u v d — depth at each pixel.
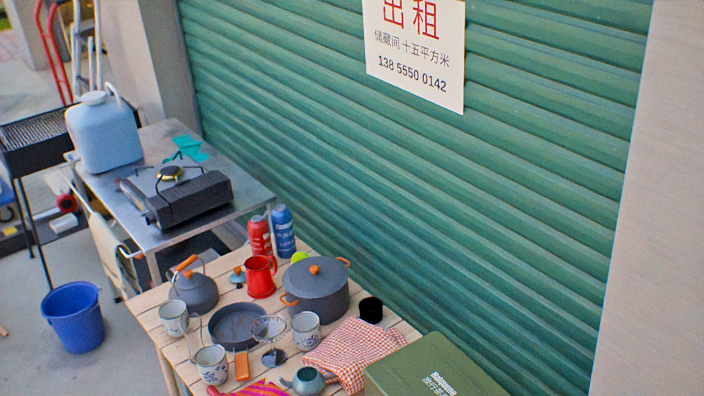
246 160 3.185
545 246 1.729
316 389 1.729
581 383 1.809
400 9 1.848
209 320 1.978
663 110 1.116
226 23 2.824
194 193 2.289
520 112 1.626
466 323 2.161
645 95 1.133
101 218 2.420
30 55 5.962
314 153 2.608
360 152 2.306
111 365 2.887
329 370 1.765
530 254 1.785
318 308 1.945
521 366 2.011
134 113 3.249
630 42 1.319
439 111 1.874
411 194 2.163
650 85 1.118
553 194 1.637
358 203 2.452
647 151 1.170
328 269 2.012
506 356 2.064
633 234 1.261
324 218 2.728
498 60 1.628
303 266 2.034
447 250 2.094
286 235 2.220
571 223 1.624
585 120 1.477
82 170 2.690
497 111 1.688
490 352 2.110
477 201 1.884
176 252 3.008
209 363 1.848
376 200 2.336
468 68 1.716
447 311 2.237
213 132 3.408
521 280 1.857
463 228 1.998
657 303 1.275
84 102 2.595
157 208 2.226
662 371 1.327
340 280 1.970
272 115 2.773
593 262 1.612
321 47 2.277
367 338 1.870
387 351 1.826
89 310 2.859
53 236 3.289
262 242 2.162
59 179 4.298
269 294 2.105
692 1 1.010
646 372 1.362
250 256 2.296
